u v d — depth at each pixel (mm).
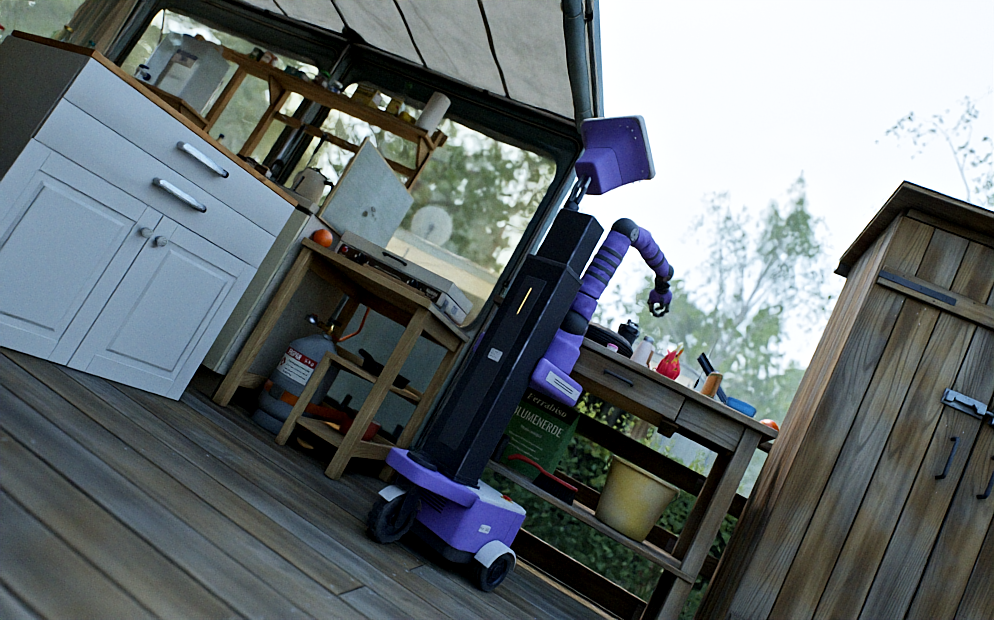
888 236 2211
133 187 1764
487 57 2958
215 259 2032
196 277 2000
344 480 2296
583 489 2655
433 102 3067
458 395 1941
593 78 2702
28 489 1016
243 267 2123
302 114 3480
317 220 2539
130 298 1857
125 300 1847
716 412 2110
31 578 804
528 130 3181
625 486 2215
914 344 2040
